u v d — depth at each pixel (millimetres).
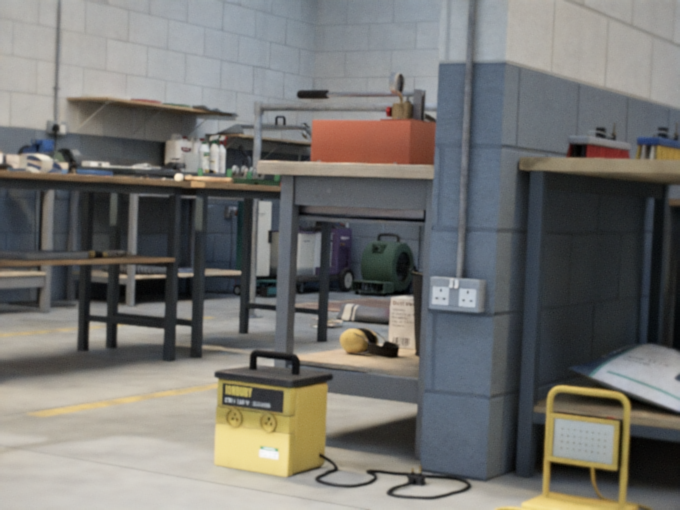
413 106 4010
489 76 3629
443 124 3701
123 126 9574
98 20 9286
